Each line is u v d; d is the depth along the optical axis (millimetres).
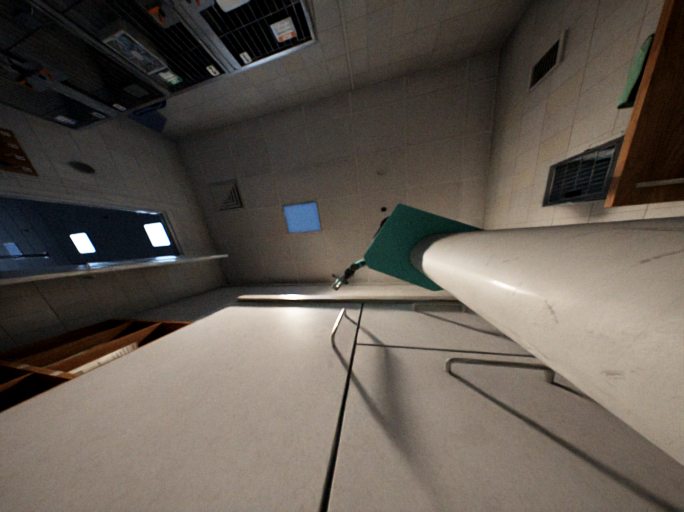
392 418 198
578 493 133
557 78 1017
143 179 1912
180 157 2307
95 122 1273
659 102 522
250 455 173
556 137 1049
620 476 140
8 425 225
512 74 1317
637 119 542
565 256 97
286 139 1972
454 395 220
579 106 924
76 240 3346
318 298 603
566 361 84
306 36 856
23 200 3319
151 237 2896
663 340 55
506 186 1467
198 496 147
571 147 976
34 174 1286
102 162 1628
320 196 2093
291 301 629
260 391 249
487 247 167
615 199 610
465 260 184
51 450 191
